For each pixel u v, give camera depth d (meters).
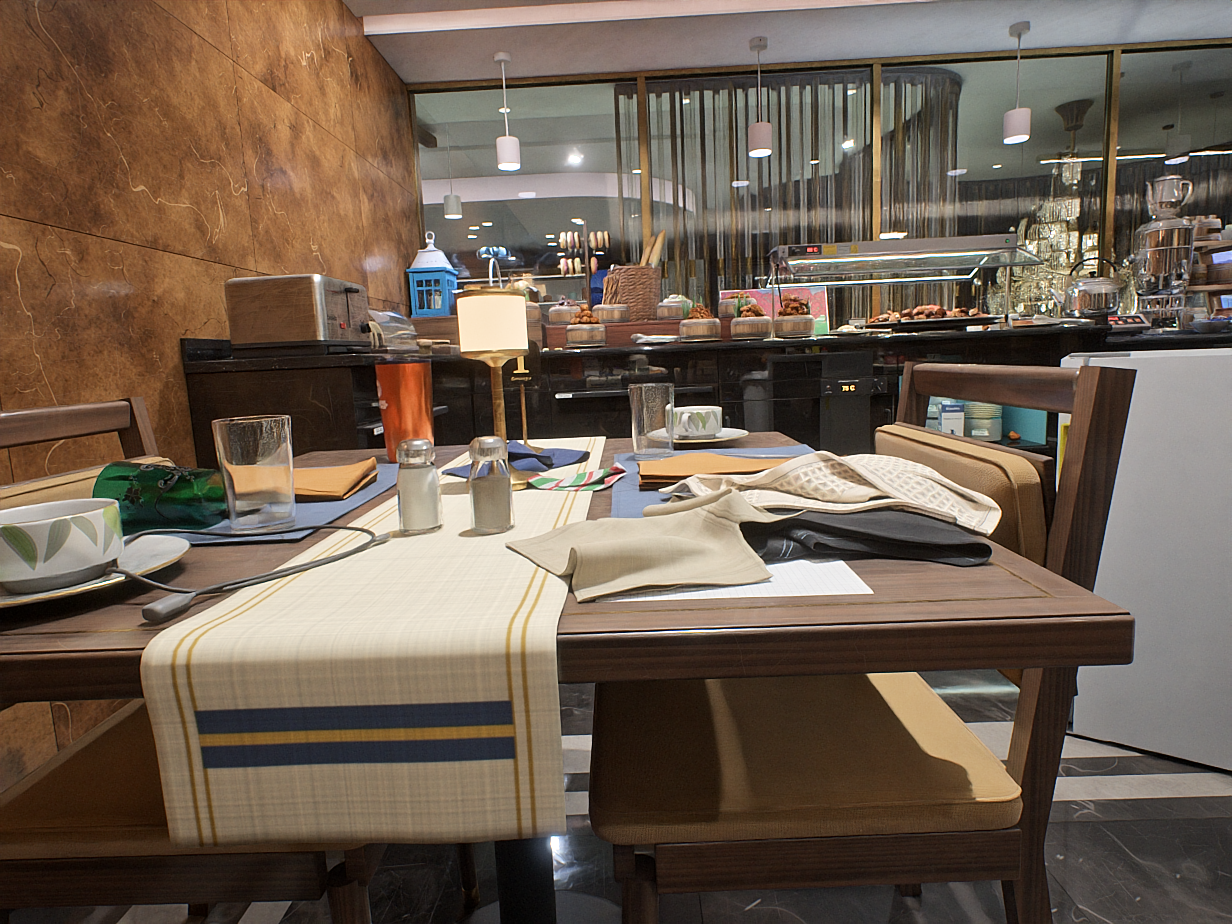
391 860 1.236
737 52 3.365
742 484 0.678
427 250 3.423
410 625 0.396
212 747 0.391
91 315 1.399
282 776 0.392
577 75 3.539
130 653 0.393
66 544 0.479
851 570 0.470
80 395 1.362
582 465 0.968
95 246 1.418
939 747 0.712
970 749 0.712
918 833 0.654
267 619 0.420
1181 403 1.324
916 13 3.049
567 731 1.635
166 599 0.438
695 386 2.953
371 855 0.700
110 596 0.489
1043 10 3.077
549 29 3.040
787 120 3.730
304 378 1.679
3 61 1.223
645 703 0.829
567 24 2.996
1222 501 1.307
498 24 2.986
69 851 0.666
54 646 0.401
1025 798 0.659
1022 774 0.656
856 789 0.658
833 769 0.685
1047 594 0.411
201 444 1.707
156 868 0.672
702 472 0.782
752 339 2.978
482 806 0.392
